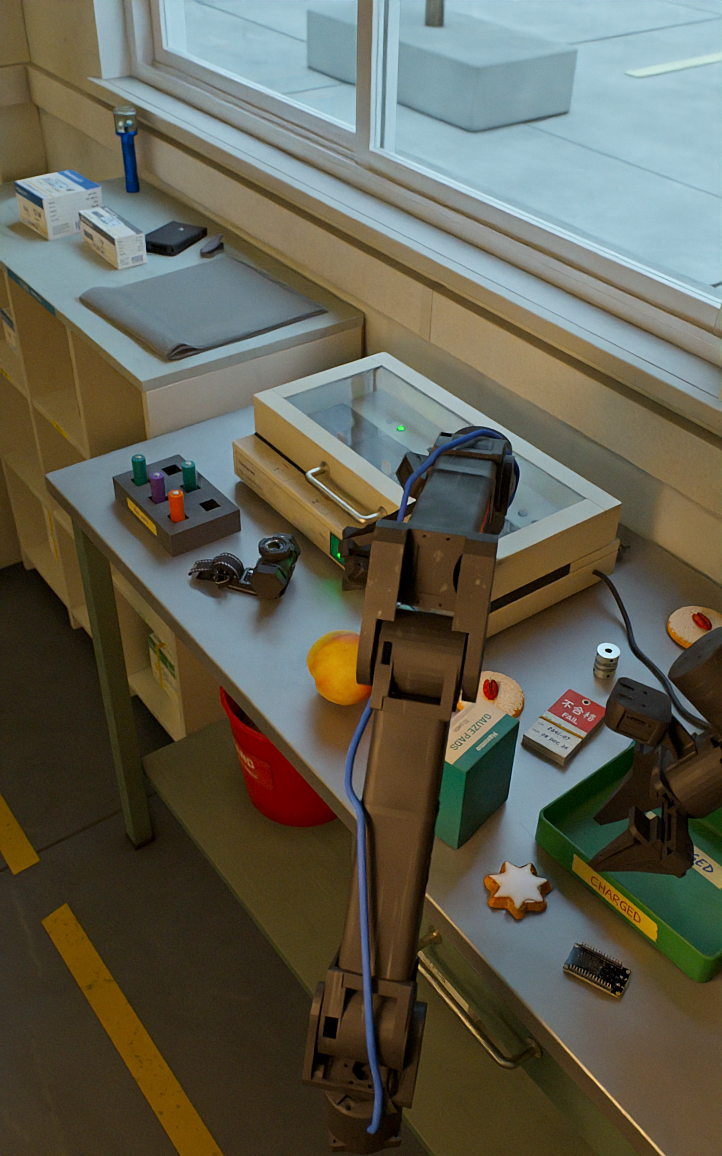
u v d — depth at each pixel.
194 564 1.346
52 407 2.052
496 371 1.533
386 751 0.758
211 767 1.899
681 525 1.386
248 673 1.215
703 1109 0.848
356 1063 0.804
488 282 1.505
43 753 2.155
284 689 1.197
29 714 2.236
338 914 1.675
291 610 1.300
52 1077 1.652
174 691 2.155
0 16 2.429
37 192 1.957
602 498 1.285
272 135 1.939
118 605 2.130
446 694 0.745
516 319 1.465
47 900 1.893
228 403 1.699
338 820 1.815
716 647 0.833
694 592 1.344
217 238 1.952
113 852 1.975
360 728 0.796
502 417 1.598
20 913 1.872
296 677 1.212
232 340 1.685
